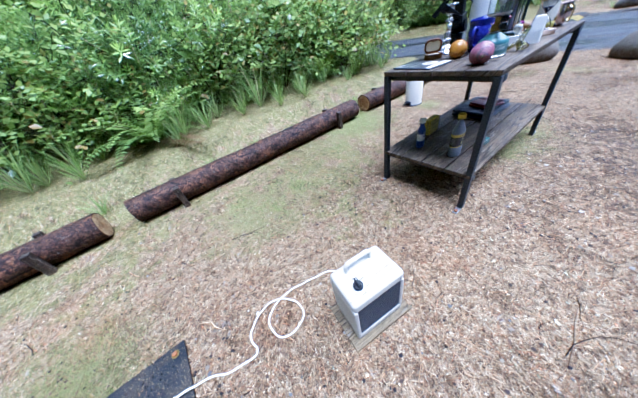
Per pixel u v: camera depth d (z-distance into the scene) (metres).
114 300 1.024
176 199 1.537
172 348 0.787
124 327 0.903
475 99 1.487
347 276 0.626
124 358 0.801
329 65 3.175
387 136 1.192
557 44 2.594
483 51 0.739
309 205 1.309
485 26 0.886
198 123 2.274
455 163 1.034
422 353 0.645
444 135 1.271
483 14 0.986
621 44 2.235
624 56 2.211
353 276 0.622
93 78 1.977
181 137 2.020
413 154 1.171
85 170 1.782
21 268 1.196
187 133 2.159
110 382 0.747
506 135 1.143
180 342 0.798
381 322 0.723
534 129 1.418
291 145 1.958
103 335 0.892
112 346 0.848
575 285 0.709
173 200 1.527
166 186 1.506
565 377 0.553
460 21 1.087
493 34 0.798
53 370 0.818
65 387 0.760
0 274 1.159
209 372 0.711
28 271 1.223
